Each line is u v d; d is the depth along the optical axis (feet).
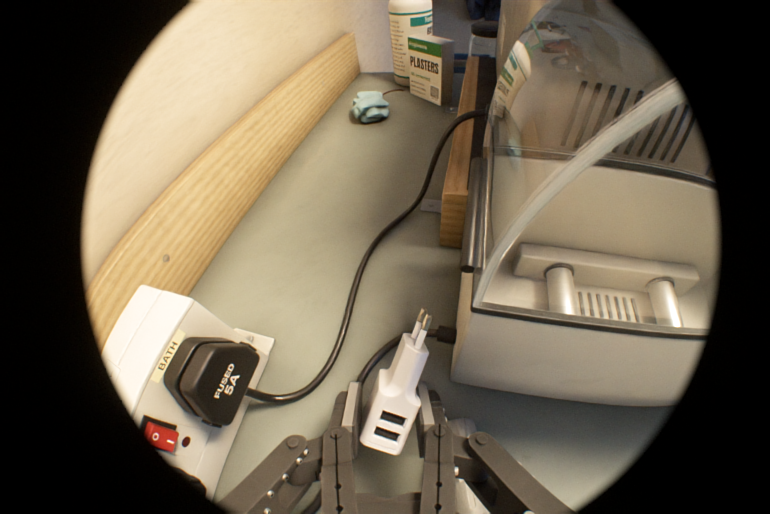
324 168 1.322
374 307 0.848
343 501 0.274
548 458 0.568
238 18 0.984
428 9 1.518
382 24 2.587
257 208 1.177
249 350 0.552
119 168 0.678
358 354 0.761
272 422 0.660
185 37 0.782
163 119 0.792
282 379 0.729
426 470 0.319
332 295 0.884
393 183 1.213
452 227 0.889
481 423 0.633
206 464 0.522
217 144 0.982
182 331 0.469
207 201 0.954
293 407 0.682
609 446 0.561
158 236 0.782
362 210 1.120
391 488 0.561
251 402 0.692
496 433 0.615
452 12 4.511
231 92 1.048
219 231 1.028
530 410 0.639
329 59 1.626
